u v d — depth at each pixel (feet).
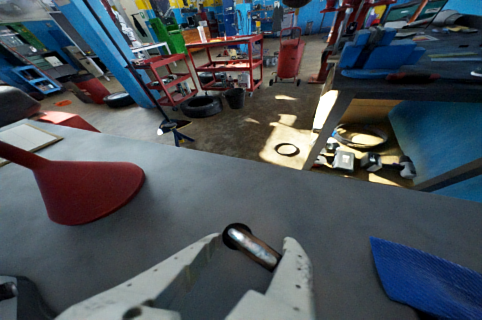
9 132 1.210
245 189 0.586
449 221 0.431
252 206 0.530
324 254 0.406
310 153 2.337
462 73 1.266
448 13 2.673
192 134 5.746
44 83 12.971
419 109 3.163
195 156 0.764
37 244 0.514
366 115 3.559
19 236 0.544
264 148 4.694
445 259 0.367
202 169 0.691
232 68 6.719
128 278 0.415
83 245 0.495
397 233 0.423
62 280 0.428
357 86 1.305
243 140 5.116
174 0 17.966
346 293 0.347
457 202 0.466
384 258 0.376
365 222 0.453
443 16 2.718
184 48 17.998
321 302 0.341
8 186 0.752
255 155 4.506
